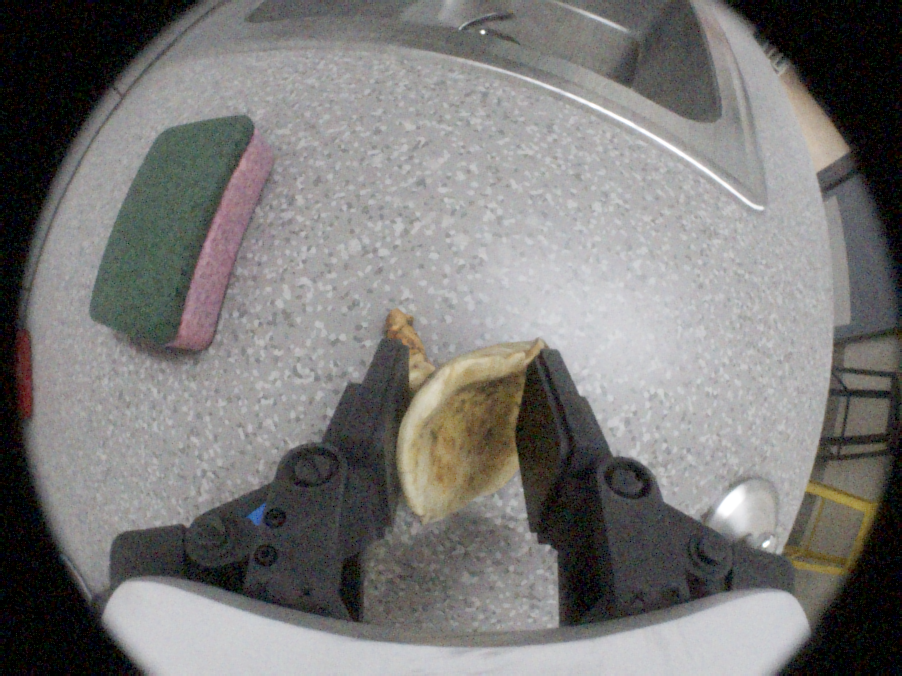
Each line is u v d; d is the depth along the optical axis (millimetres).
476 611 120
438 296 129
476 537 122
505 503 124
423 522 85
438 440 88
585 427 64
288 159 130
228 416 121
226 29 136
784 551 984
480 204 132
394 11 313
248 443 121
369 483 59
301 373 124
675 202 138
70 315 118
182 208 94
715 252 137
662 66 259
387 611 118
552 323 130
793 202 146
